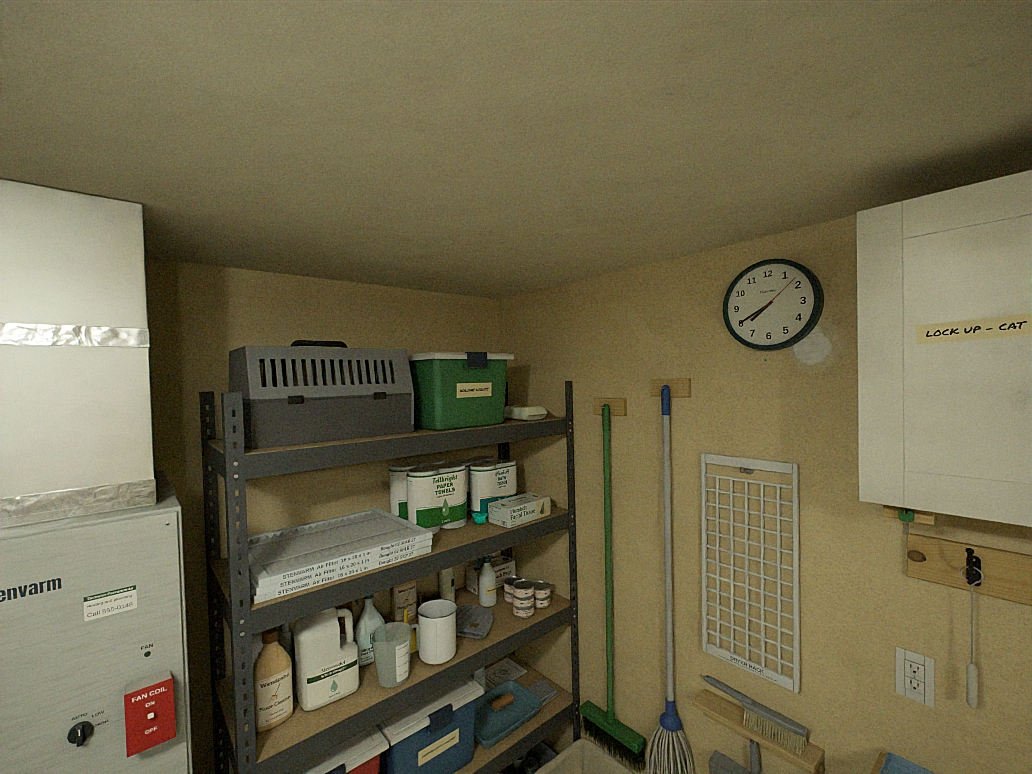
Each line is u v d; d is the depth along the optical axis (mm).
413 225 1128
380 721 1325
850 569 1168
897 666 1098
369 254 1374
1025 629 942
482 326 2145
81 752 841
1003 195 755
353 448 1274
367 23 489
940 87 627
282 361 1475
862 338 905
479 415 1605
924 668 1061
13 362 829
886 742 1123
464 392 1556
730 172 876
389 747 1412
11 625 784
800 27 511
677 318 1506
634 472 1654
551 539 1992
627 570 1692
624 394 1676
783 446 1277
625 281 1656
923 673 1061
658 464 1579
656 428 1580
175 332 1391
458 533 1625
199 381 1430
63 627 826
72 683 833
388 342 1840
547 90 611
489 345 2172
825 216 1140
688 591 1510
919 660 1067
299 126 682
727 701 1413
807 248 1216
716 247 1395
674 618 1552
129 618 885
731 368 1378
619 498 1709
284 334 1589
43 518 853
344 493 1725
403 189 915
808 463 1231
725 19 497
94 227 900
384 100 624
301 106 633
